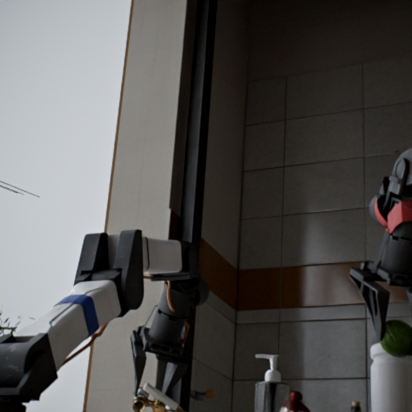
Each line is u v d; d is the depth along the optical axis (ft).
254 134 10.485
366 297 4.130
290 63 10.719
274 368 5.397
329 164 9.888
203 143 8.472
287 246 9.692
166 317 4.721
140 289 4.016
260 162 10.288
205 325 8.716
